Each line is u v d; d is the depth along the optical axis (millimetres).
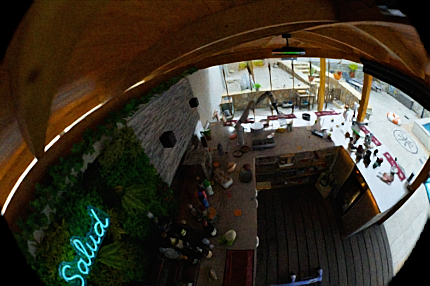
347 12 296
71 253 219
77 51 224
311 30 1000
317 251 1134
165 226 878
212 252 944
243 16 549
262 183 2298
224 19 573
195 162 1530
